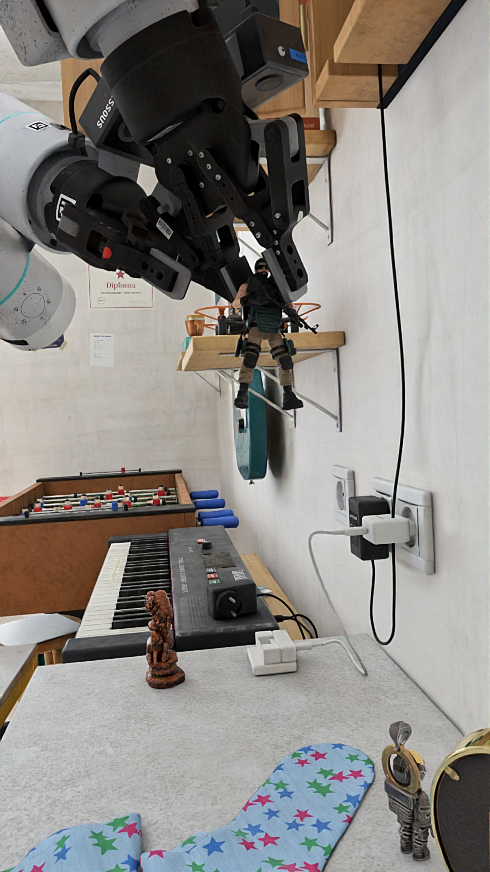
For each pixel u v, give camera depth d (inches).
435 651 24.77
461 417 21.53
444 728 22.78
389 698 25.30
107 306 111.80
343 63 23.64
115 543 61.13
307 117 34.18
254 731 23.26
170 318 113.35
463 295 20.91
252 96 17.41
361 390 32.02
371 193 28.98
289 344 16.87
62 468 111.72
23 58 15.05
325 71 23.88
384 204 27.46
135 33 13.81
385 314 28.08
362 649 30.49
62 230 17.49
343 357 34.80
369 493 31.69
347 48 21.87
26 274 25.06
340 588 38.11
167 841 17.52
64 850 16.52
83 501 95.24
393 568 25.43
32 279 25.39
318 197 38.04
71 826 18.38
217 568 46.71
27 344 27.45
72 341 111.24
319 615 43.94
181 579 44.15
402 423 25.67
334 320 36.13
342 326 34.65
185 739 22.94
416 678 26.89
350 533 25.19
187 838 17.60
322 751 21.51
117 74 14.23
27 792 20.18
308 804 18.68
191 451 114.61
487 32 18.57
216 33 14.31
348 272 33.05
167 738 23.08
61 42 14.80
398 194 25.86
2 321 25.72
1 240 23.75
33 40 14.57
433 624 24.82
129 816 17.67
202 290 113.93
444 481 23.12
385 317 28.10
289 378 16.67
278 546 58.72
